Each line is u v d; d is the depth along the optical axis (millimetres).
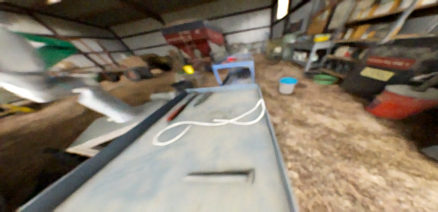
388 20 1346
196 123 320
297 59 3091
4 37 150
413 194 515
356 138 816
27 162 1061
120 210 157
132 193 175
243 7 6859
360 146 757
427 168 596
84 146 518
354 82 1367
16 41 157
